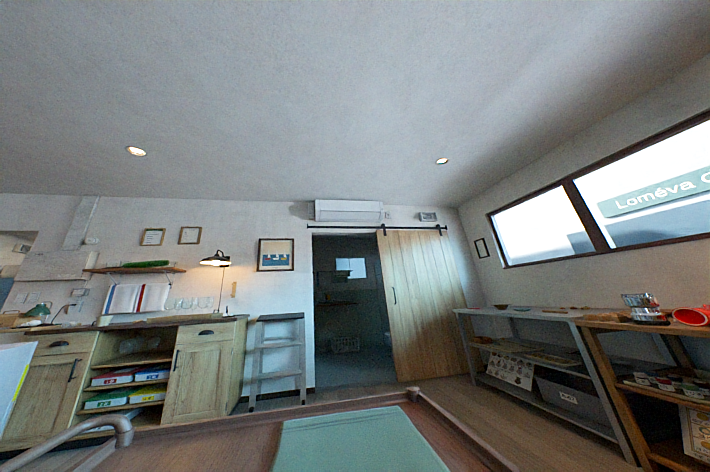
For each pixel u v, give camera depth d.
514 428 1.336
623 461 1.046
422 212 2.895
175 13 0.899
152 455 0.401
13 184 2.016
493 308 2.038
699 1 0.952
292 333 2.141
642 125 1.409
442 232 2.854
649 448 1.011
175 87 1.203
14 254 3.234
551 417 1.428
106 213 2.253
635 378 1.048
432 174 2.228
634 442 1.014
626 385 1.046
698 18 1.014
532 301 2.102
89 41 0.977
